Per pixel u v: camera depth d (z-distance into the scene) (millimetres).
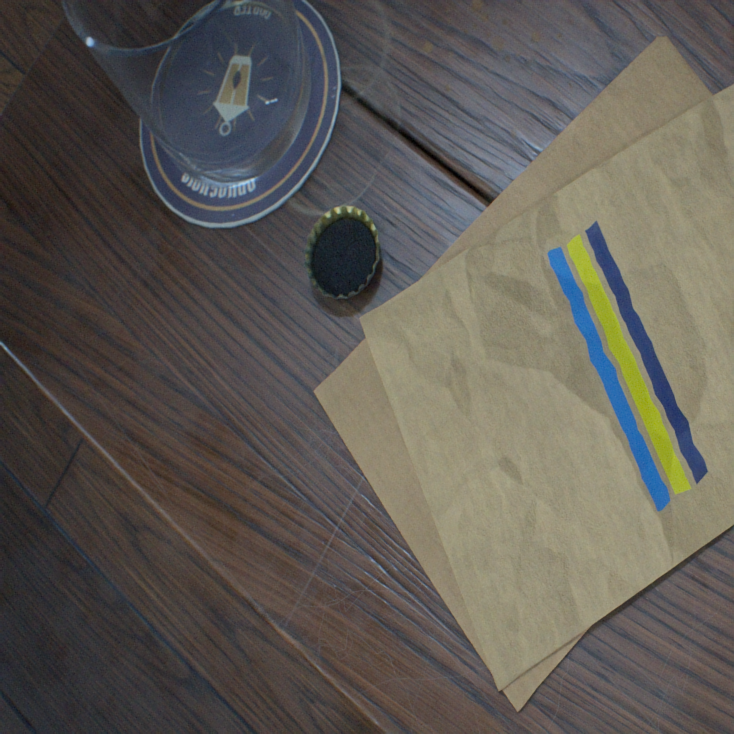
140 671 1075
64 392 388
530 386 387
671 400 386
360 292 397
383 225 404
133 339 393
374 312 392
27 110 416
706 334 392
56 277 399
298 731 1065
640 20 425
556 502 377
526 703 364
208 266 400
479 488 378
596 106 412
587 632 370
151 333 393
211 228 403
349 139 412
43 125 415
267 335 393
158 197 407
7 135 414
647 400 386
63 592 1093
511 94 416
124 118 415
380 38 422
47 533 1107
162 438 384
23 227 404
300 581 373
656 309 394
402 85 417
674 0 427
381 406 386
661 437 382
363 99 418
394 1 426
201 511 378
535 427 384
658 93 414
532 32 423
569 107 415
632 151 407
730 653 369
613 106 412
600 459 381
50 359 391
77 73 420
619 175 405
